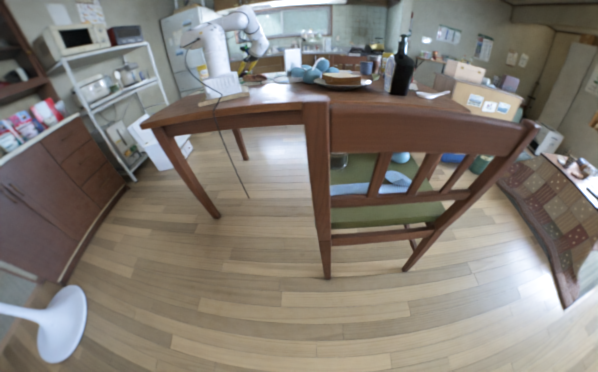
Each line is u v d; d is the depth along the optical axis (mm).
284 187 1206
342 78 568
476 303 634
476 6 1602
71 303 360
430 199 383
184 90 2045
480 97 1190
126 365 294
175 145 625
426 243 587
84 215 681
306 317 634
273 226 977
